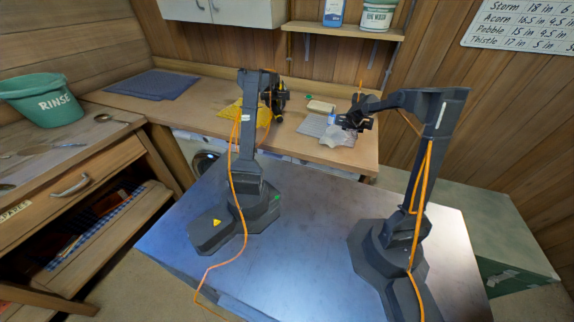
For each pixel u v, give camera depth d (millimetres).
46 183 797
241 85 544
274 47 1251
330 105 1203
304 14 1079
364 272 484
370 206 638
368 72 1167
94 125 1002
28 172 755
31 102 875
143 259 1352
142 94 1263
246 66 1405
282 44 1223
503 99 1039
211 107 1171
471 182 1426
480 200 1144
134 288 1225
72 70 1182
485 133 1178
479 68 987
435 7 896
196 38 1388
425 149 341
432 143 333
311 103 1225
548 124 1046
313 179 719
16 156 819
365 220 590
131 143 1085
